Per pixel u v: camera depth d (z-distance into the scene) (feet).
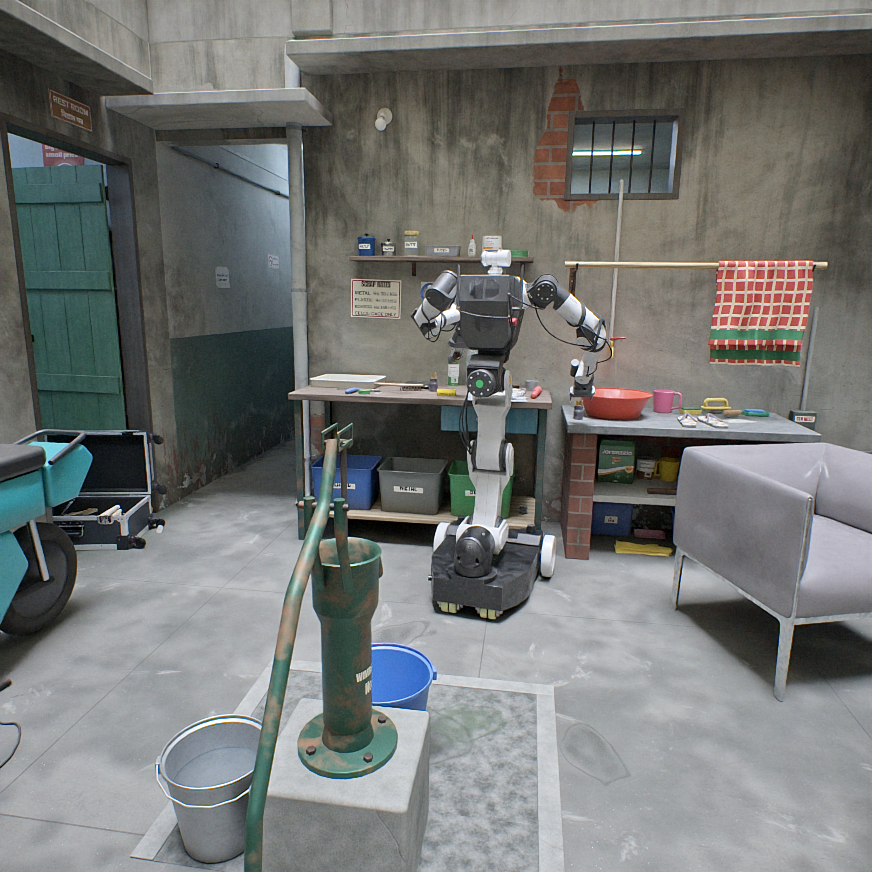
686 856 4.971
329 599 4.281
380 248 11.933
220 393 15.158
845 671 7.524
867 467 7.976
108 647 7.817
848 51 10.058
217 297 14.807
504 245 11.591
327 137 11.665
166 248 12.657
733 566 7.558
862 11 10.058
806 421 11.250
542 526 12.258
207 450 14.656
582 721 6.558
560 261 11.503
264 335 17.535
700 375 11.547
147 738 6.215
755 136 10.635
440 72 11.156
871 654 7.901
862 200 10.594
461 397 10.574
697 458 8.246
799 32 9.413
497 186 11.401
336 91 11.478
